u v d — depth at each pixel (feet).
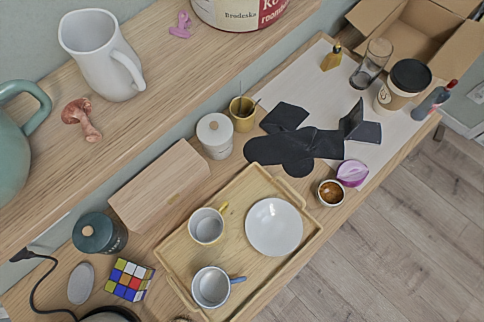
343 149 2.562
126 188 2.277
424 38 3.386
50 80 1.273
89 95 1.237
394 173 5.554
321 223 2.392
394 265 4.987
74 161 1.132
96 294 2.277
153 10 1.391
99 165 1.121
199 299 2.007
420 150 5.693
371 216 5.291
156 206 2.216
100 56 0.973
